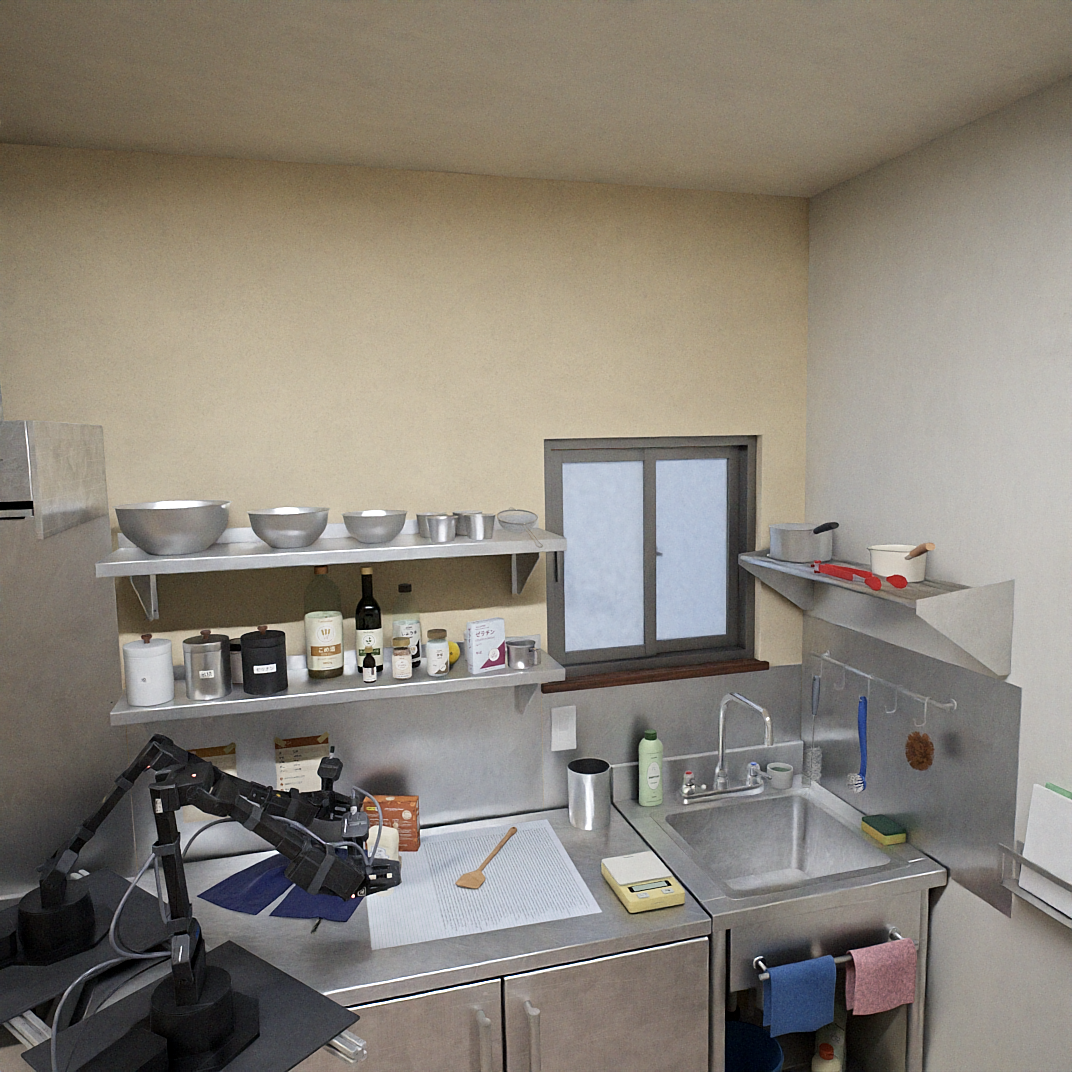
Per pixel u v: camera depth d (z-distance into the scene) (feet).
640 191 7.182
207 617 6.556
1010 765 5.736
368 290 6.643
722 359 7.555
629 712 7.648
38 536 4.639
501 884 6.247
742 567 8.029
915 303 6.406
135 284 6.178
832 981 5.961
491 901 6.020
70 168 5.985
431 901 6.033
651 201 7.218
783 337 7.703
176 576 6.462
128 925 5.582
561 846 6.809
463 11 4.172
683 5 4.152
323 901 6.018
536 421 7.133
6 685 6.204
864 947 6.123
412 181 6.651
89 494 5.716
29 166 5.913
